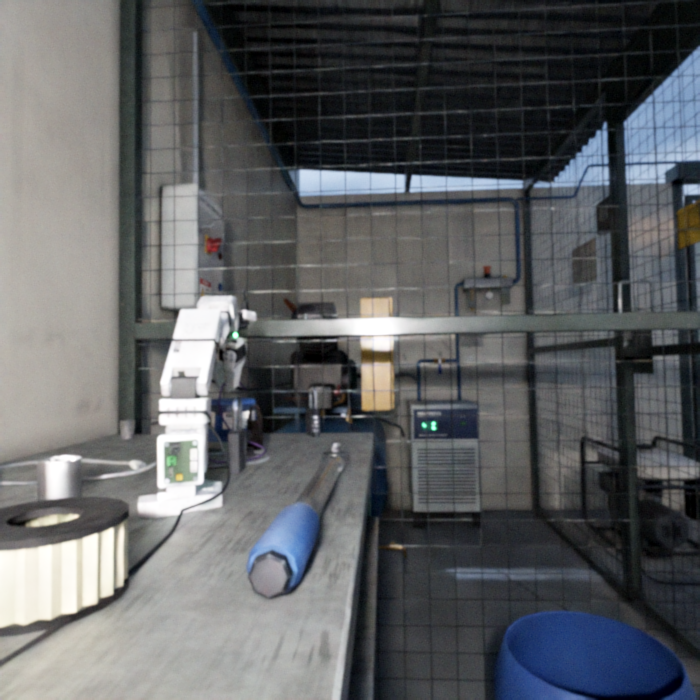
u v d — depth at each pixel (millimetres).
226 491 605
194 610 308
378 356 2030
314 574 359
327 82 2596
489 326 1158
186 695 228
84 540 307
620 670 1040
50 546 291
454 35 2160
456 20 2063
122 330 1211
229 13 2037
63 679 241
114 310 1196
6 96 861
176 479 497
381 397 2023
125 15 1243
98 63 1147
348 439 1022
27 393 899
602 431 3551
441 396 3629
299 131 3128
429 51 2051
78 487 578
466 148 3242
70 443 1020
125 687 234
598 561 2514
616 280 2219
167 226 1443
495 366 3614
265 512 514
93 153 1120
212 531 457
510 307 3624
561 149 2915
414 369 3648
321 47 2302
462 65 2359
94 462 804
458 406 3205
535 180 3401
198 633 281
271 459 812
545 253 3624
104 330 1152
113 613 306
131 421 1081
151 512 500
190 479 510
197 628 286
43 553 291
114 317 1196
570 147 3107
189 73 1700
